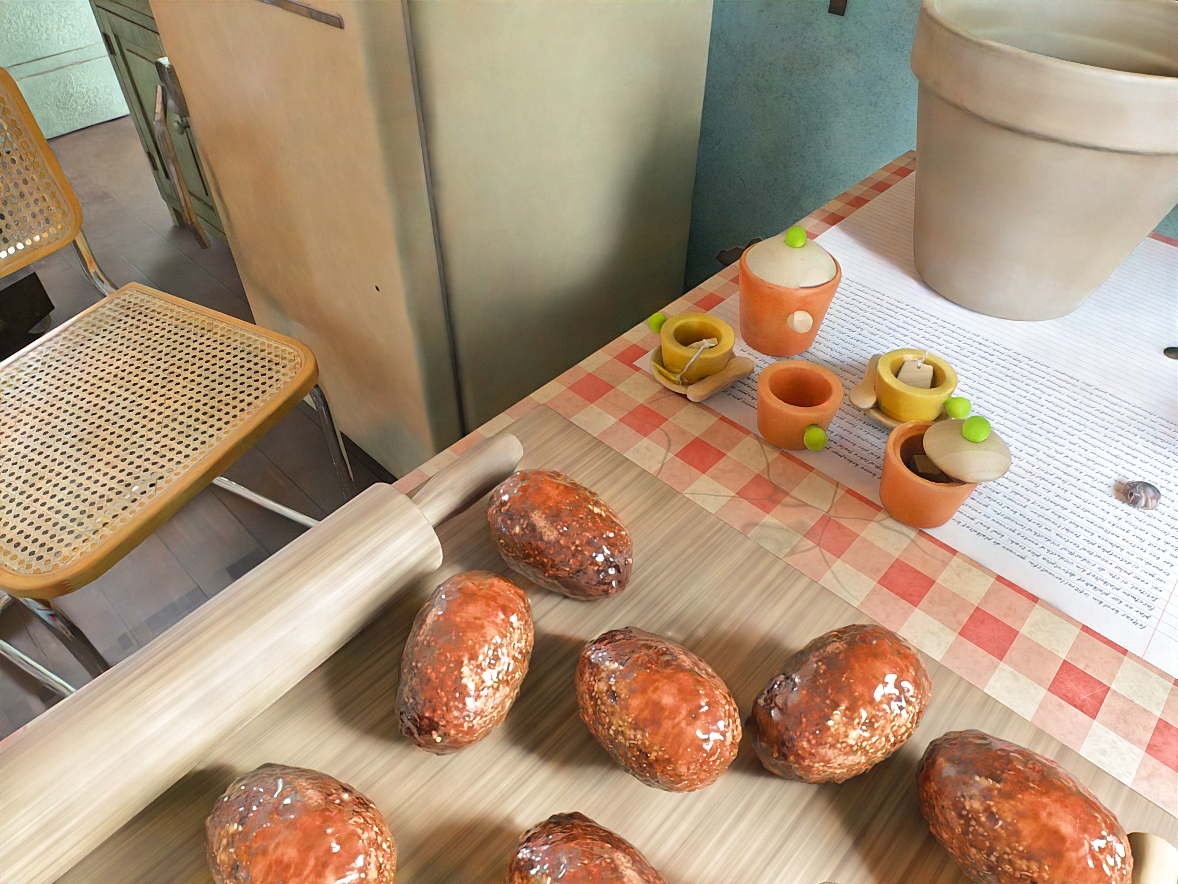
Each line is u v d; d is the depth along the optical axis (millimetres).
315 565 359
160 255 2136
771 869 316
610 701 322
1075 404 557
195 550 1396
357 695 371
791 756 317
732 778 343
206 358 1061
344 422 1376
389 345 1075
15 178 1040
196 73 1070
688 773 305
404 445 1228
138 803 309
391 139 838
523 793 338
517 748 353
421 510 408
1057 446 526
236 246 1311
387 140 837
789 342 576
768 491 495
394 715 364
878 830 327
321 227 1037
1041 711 387
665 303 1438
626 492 467
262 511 1464
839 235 730
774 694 331
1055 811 278
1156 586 441
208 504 1476
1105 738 376
